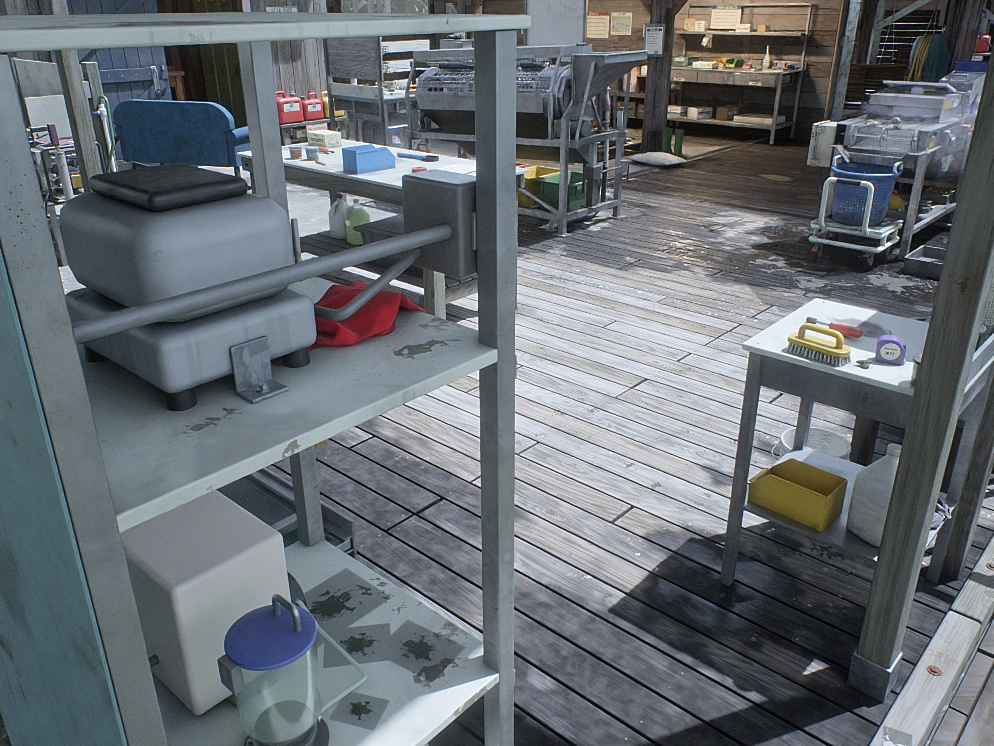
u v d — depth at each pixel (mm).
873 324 2506
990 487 3232
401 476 3349
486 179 827
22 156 498
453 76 7092
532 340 4647
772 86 10260
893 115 6275
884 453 3475
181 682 1002
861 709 2237
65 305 540
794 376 2339
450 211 850
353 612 1188
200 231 731
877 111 6292
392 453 3505
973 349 1892
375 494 3216
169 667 1016
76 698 730
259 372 803
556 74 6395
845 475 2733
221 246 746
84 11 7978
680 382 4127
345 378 826
